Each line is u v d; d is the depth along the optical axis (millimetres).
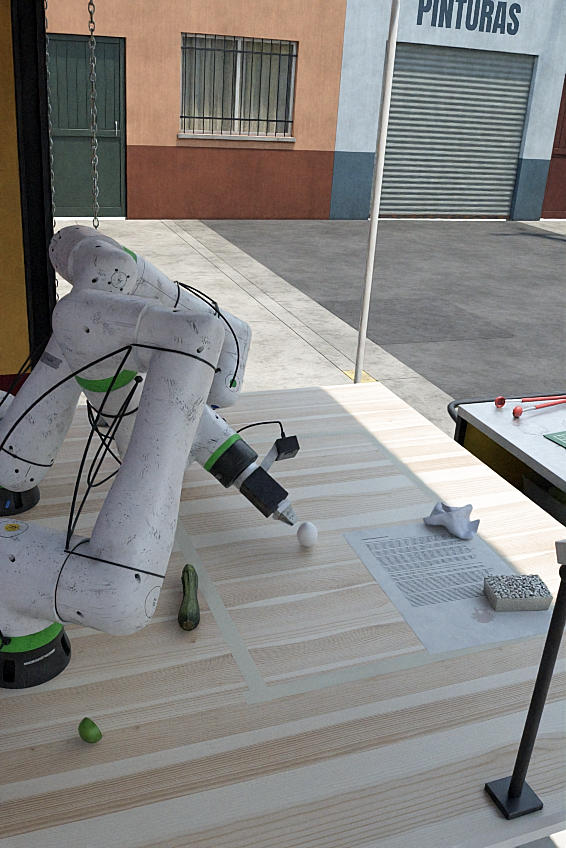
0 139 2081
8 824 1046
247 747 1198
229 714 1258
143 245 8700
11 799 1083
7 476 1554
